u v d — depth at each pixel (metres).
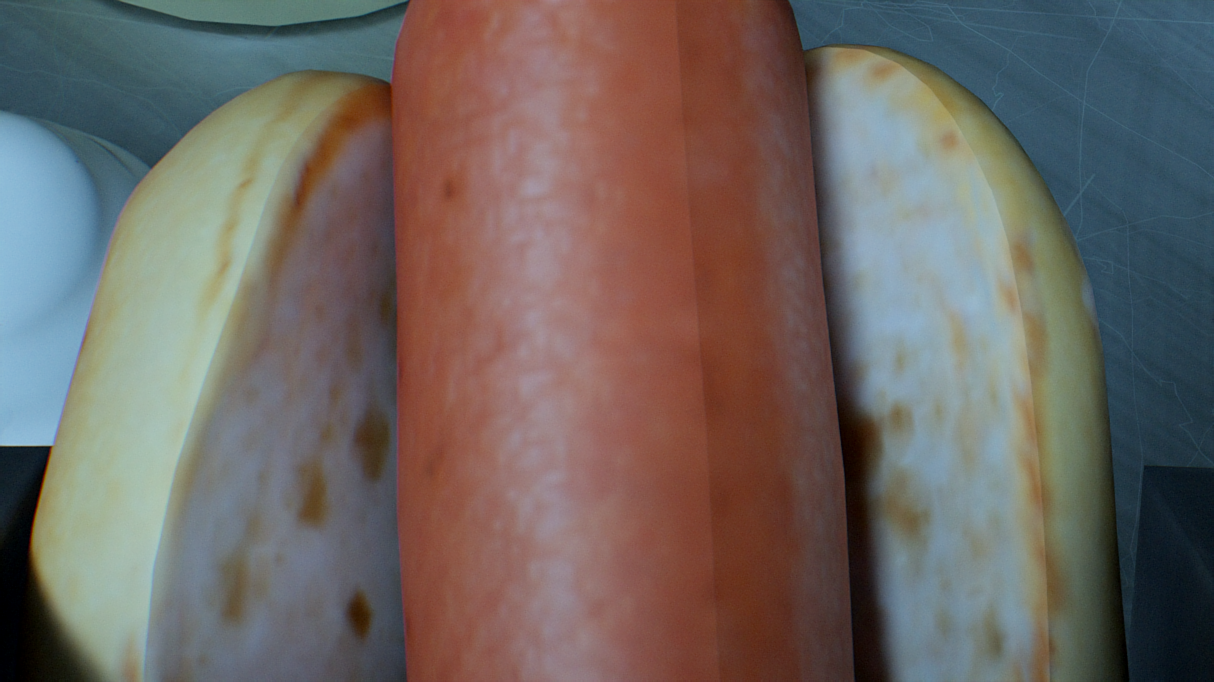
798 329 0.116
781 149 0.118
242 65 0.362
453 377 0.112
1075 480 0.119
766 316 0.114
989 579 0.118
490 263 0.112
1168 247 0.370
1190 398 0.361
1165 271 0.368
